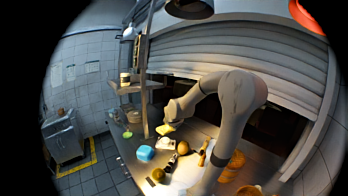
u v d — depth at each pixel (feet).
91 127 5.075
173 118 1.075
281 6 0.500
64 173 2.102
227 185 1.499
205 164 1.909
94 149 4.675
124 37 1.723
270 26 1.038
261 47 1.295
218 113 11.240
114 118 2.753
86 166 3.409
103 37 3.535
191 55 2.193
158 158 1.887
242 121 0.520
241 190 1.320
